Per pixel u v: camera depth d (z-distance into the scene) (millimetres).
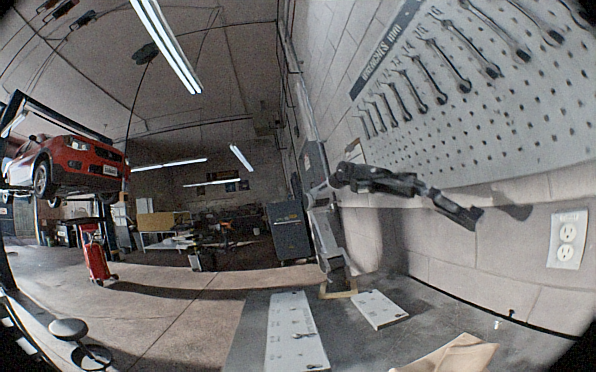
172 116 4494
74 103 2342
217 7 1636
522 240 186
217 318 1314
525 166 183
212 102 4302
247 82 3764
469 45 206
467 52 228
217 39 2321
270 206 3192
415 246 562
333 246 632
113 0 769
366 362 186
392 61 479
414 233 571
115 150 2296
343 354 229
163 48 826
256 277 2550
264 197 8272
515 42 109
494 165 254
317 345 261
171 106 4005
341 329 335
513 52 124
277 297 546
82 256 2721
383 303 402
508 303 156
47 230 3022
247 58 2974
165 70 2706
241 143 7785
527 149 175
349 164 459
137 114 3864
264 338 321
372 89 650
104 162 1970
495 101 218
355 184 326
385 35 450
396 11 345
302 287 655
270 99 4676
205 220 7808
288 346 266
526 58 112
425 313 305
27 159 1095
